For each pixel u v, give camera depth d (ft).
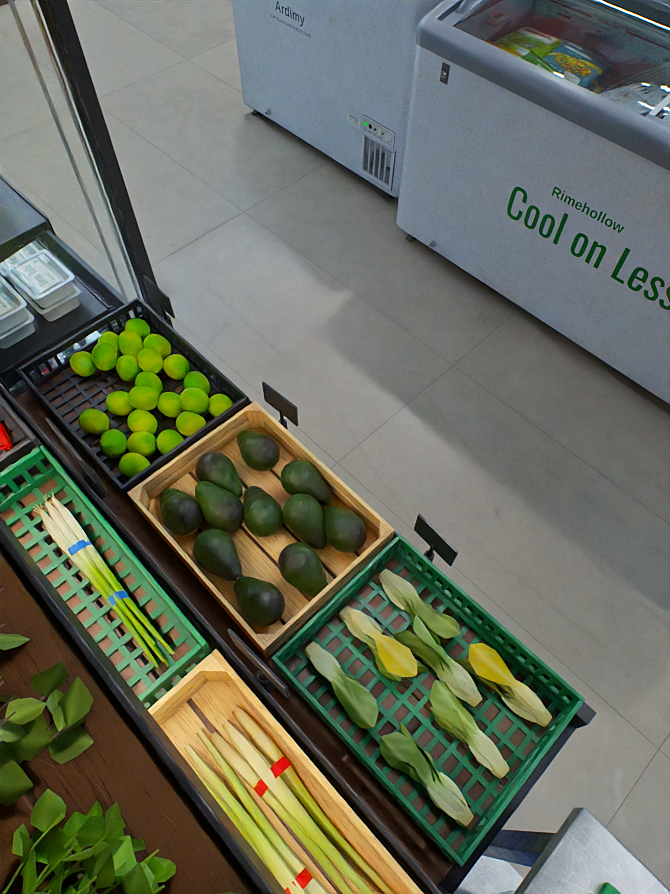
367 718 2.903
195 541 3.305
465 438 6.832
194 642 2.447
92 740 1.326
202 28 11.546
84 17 11.725
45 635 1.442
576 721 3.028
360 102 8.068
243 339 7.556
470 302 7.916
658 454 6.745
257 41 8.803
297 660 3.161
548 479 6.570
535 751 2.873
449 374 7.300
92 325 4.056
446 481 6.546
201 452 3.676
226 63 10.904
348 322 7.717
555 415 7.004
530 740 2.957
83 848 1.225
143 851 1.223
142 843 1.228
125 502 3.622
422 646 3.055
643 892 2.345
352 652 3.181
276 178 9.214
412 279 8.125
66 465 2.803
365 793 2.852
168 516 3.354
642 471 6.631
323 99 8.537
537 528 6.271
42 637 1.439
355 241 8.502
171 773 1.312
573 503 6.423
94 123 3.426
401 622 3.267
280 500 3.612
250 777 2.149
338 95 8.281
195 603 3.311
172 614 2.504
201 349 7.467
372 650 3.131
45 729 1.245
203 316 7.748
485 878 4.129
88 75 3.241
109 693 1.378
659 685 5.486
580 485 6.535
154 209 8.817
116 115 10.035
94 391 4.018
